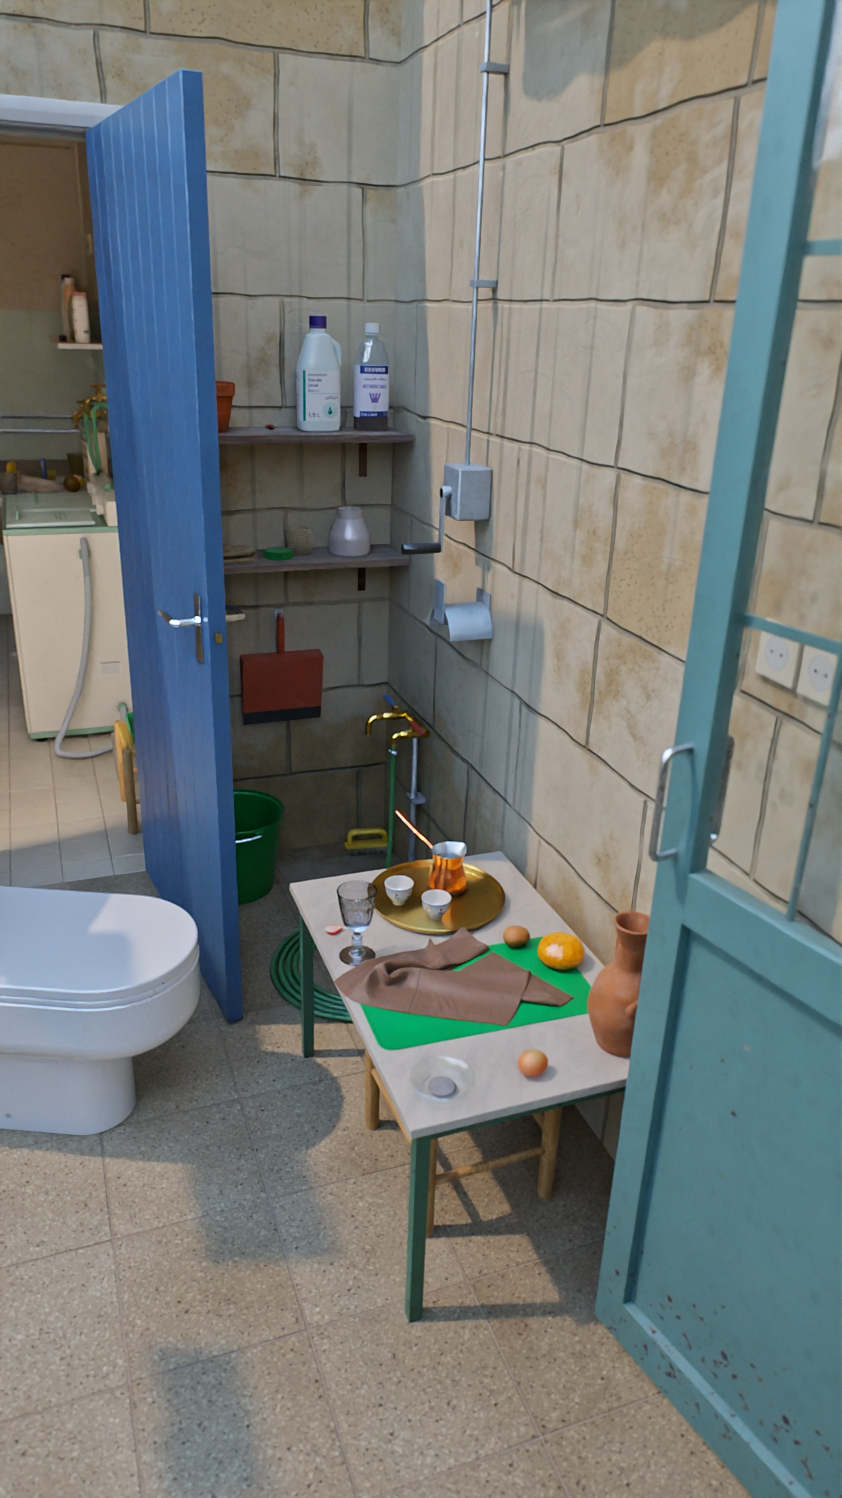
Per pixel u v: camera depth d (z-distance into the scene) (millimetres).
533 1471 1590
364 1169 2140
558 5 1896
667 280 1676
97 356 5178
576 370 1977
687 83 1575
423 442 2768
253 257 2687
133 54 2431
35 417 5498
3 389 5421
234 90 2530
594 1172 2152
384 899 2245
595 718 2054
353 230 2746
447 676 2789
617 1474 1590
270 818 3188
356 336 2853
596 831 2101
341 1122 2262
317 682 3152
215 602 2139
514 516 2298
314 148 2640
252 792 3209
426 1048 1798
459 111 2337
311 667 3117
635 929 1760
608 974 1762
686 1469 1600
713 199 1547
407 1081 1719
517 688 2381
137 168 2092
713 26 1505
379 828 3371
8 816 3554
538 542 2203
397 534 3045
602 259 1850
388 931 2135
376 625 3203
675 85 1602
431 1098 1683
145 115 1986
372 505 3052
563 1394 1705
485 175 2250
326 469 2964
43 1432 1620
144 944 2097
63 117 2420
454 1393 1701
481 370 2377
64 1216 2005
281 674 3094
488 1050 1798
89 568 3887
